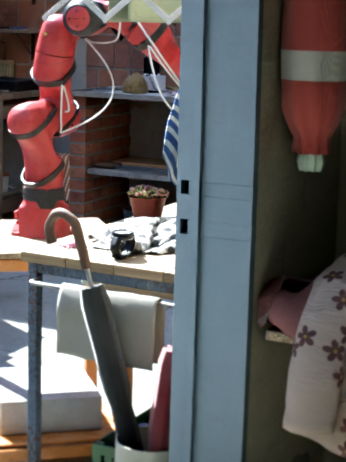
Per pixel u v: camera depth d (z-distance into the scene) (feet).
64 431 10.386
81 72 22.073
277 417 7.379
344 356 6.378
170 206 10.323
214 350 6.884
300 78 6.640
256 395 7.003
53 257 8.175
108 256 8.189
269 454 7.312
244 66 6.591
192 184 6.801
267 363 7.124
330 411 6.363
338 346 6.395
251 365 6.882
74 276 8.151
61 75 10.194
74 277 8.152
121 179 21.494
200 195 6.803
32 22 22.532
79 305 7.867
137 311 7.658
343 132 8.017
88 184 20.408
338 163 8.026
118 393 7.606
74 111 10.505
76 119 10.562
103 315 7.583
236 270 6.754
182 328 6.979
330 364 6.382
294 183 7.272
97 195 20.740
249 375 6.853
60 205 10.463
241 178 6.676
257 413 7.047
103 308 7.576
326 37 6.580
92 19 9.799
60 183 10.441
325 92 6.629
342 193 8.067
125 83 19.778
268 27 6.671
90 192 20.509
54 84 10.199
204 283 6.870
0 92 21.429
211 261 6.831
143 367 7.677
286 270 7.283
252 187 6.647
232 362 6.831
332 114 6.671
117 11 8.073
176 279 6.964
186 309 6.951
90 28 9.832
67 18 9.848
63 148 22.459
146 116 21.453
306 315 6.559
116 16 8.437
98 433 10.354
